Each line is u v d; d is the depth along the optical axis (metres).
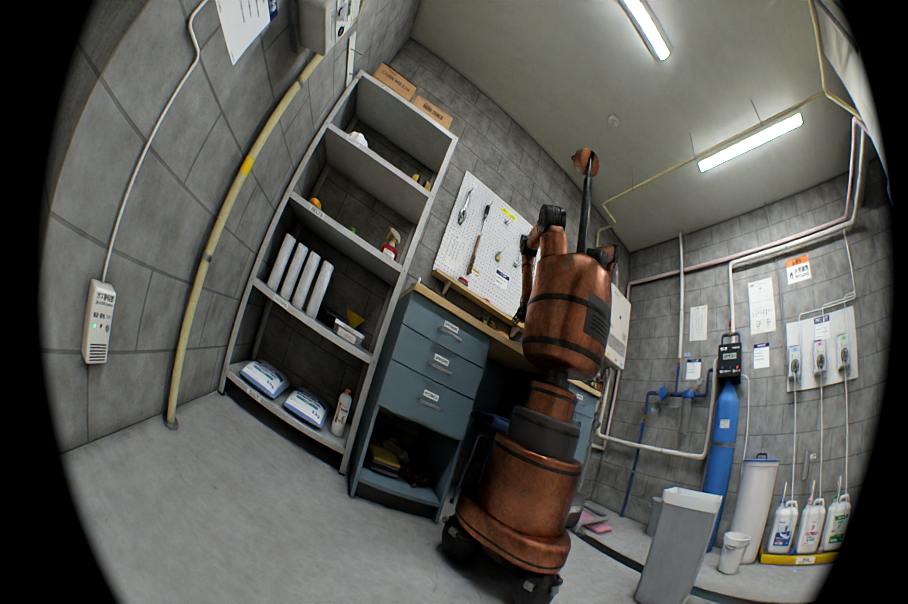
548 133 2.295
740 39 0.620
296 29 0.543
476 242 1.911
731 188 1.454
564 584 0.733
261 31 0.416
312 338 1.363
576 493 1.554
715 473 1.009
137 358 0.229
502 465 0.808
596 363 0.869
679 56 1.079
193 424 0.464
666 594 0.447
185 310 0.468
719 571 0.485
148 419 0.257
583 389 1.506
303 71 0.700
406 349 1.064
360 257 1.385
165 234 0.317
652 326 2.384
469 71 2.085
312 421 0.997
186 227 0.407
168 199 0.302
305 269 1.124
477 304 1.887
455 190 1.938
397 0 1.224
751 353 1.161
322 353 1.380
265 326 1.228
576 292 0.901
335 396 1.377
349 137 1.232
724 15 0.615
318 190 1.478
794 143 0.616
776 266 1.035
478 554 0.873
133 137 0.130
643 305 2.595
